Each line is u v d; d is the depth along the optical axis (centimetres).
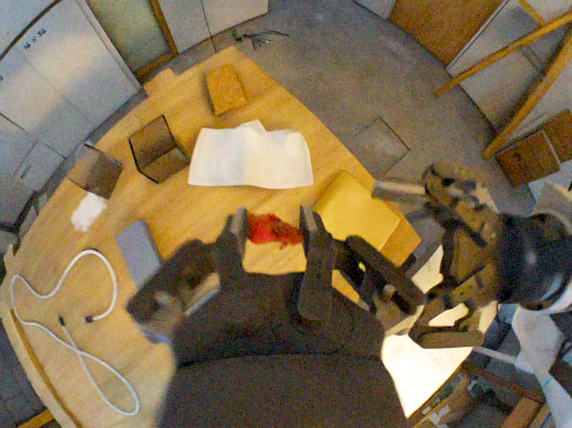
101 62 84.7
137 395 30.4
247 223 16.6
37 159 91.5
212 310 8.0
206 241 37.1
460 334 11.1
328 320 7.5
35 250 33.3
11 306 28.9
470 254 12.3
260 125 41.1
